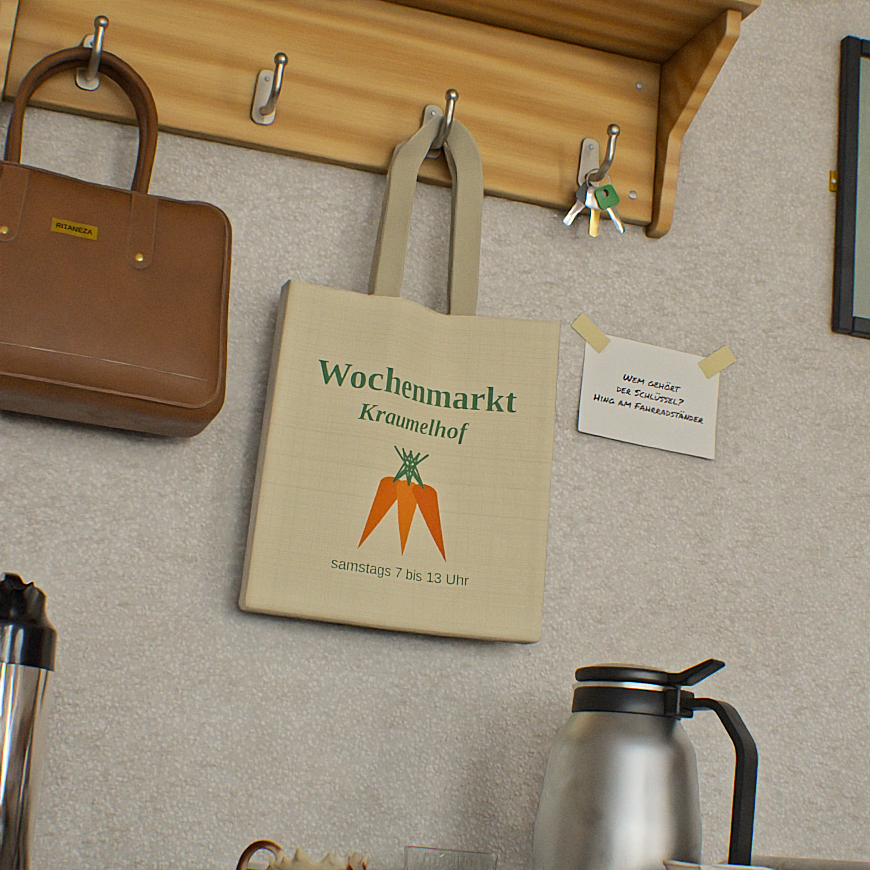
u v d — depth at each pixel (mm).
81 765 1575
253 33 1733
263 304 1705
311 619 1628
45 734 1415
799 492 1850
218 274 1591
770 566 1824
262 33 1736
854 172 1925
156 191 1692
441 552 1658
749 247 1885
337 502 1625
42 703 1406
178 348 1549
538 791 1703
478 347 1704
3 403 1549
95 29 1683
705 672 1495
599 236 1831
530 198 1797
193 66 1707
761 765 1781
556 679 1729
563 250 1815
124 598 1614
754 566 1818
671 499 1803
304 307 1655
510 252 1796
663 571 1785
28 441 1612
